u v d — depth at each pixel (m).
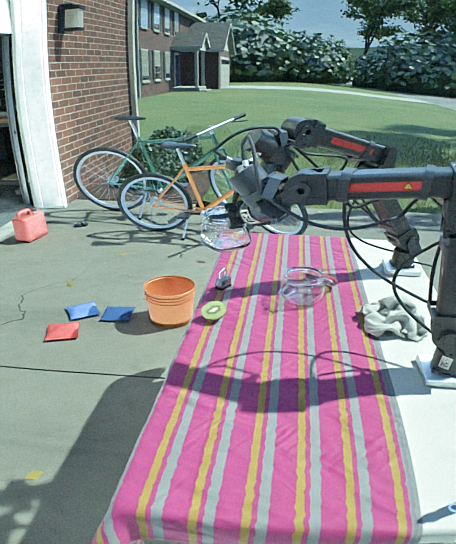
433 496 0.624
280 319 1.084
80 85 4.273
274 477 0.666
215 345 0.980
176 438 0.735
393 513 0.599
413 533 0.567
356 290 1.232
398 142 8.311
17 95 3.623
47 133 3.781
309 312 1.118
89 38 4.281
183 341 0.993
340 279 1.294
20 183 4.120
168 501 0.622
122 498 0.625
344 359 0.940
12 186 4.898
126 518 0.607
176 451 0.710
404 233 1.267
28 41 3.355
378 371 0.905
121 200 3.459
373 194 0.730
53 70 3.686
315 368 0.911
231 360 0.931
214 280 1.275
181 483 0.653
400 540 0.569
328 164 6.204
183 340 0.999
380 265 1.392
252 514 0.604
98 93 4.741
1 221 3.803
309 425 0.766
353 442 0.731
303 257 1.440
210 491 0.641
